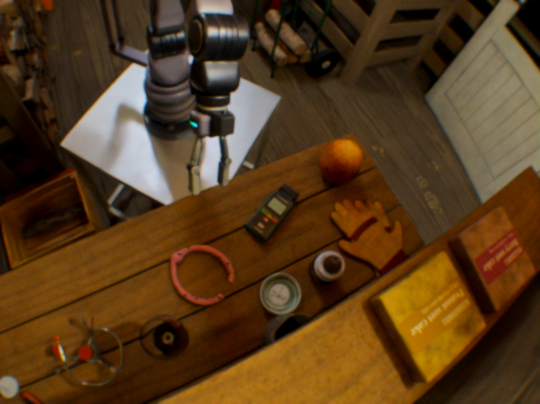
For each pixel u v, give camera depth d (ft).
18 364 1.844
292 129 6.658
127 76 3.690
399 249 2.785
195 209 2.632
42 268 2.175
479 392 0.992
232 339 2.283
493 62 5.697
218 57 1.203
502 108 5.818
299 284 2.550
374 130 7.108
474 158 6.842
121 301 2.226
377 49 8.426
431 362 1.033
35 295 2.082
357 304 1.168
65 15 6.914
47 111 4.515
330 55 6.825
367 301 1.180
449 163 7.214
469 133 6.849
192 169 1.431
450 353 1.058
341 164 2.653
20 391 1.768
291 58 6.733
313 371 1.041
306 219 2.789
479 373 1.122
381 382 1.062
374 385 1.054
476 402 0.943
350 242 2.743
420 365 1.022
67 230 4.920
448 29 6.819
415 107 7.736
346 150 2.627
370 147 6.882
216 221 2.627
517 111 5.485
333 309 1.149
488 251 1.272
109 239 2.389
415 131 7.382
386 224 2.894
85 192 4.769
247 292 2.447
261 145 4.898
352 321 1.138
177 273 2.399
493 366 1.097
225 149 1.510
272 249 2.624
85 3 7.205
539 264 1.426
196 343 2.221
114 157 3.239
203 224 2.595
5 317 1.951
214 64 1.214
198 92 1.362
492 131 6.216
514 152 5.791
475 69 6.195
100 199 4.456
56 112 5.220
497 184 6.357
